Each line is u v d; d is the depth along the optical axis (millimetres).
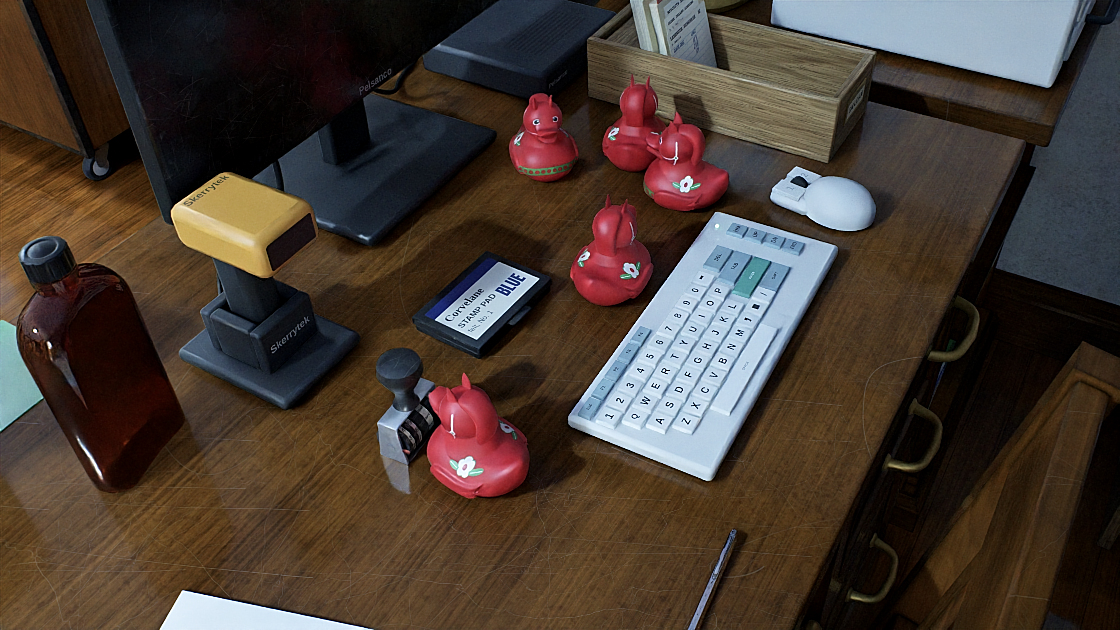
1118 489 1609
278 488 803
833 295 945
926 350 892
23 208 2394
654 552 747
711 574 724
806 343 901
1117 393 641
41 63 2201
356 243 1027
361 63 1003
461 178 1104
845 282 958
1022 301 1883
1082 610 1536
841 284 956
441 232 1036
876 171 1087
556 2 1305
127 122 2408
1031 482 625
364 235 1007
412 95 1236
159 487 808
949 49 1215
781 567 734
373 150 1120
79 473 821
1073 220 1753
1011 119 1162
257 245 756
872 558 1519
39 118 2358
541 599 722
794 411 843
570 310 943
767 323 898
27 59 2222
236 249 768
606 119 1181
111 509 793
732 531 751
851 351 891
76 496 804
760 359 861
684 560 742
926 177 1076
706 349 871
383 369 773
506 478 759
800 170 1059
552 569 740
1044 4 1128
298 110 946
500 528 768
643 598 720
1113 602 1544
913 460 1645
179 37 799
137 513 790
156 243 1039
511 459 762
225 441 841
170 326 946
